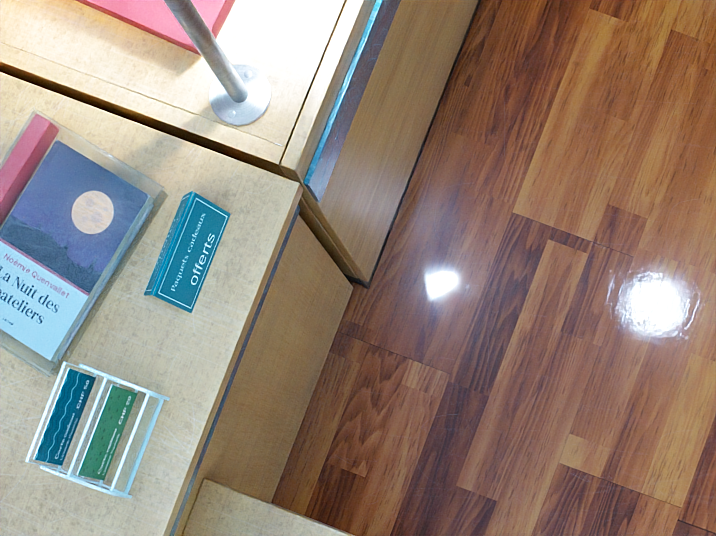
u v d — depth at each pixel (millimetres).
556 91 2496
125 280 1527
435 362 2434
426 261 2457
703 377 2426
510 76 2501
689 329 2438
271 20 1587
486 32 2512
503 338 2438
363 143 1888
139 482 1497
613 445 2412
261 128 1570
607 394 2424
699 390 2423
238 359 1678
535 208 2468
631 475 2404
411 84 2080
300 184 1640
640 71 2500
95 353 1517
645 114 2490
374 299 2449
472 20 2505
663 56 2504
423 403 2424
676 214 2465
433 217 2468
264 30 1585
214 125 1570
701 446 2410
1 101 1556
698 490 2400
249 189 1540
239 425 1850
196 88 1577
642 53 2505
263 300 1698
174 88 1577
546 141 2484
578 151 2482
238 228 1534
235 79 1499
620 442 2412
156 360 1515
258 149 1566
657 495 2399
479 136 2487
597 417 2418
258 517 1738
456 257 2458
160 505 1494
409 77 2044
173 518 1509
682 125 2486
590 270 2453
